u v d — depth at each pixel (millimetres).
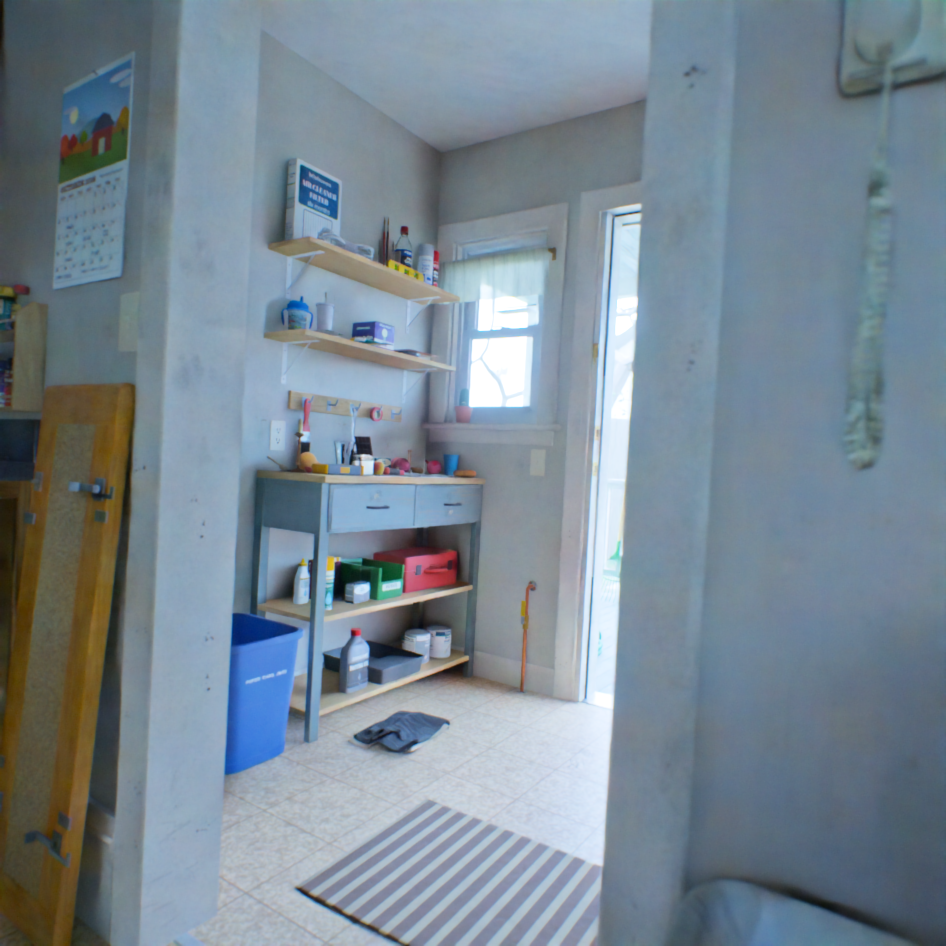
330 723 2447
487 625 3066
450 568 2992
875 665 626
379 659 2816
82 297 1447
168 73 1254
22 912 1320
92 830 1346
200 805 1364
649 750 725
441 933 1386
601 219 2789
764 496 682
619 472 6987
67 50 1501
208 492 1340
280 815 1809
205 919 1389
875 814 624
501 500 3035
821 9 660
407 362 2882
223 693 1395
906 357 616
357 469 2449
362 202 2834
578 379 2815
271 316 2481
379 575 2593
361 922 1406
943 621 598
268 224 2447
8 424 1587
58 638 1341
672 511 715
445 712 2615
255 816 1798
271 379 2496
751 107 695
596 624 2915
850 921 597
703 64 704
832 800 644
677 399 714
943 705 597
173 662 1297
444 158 3245
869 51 590
